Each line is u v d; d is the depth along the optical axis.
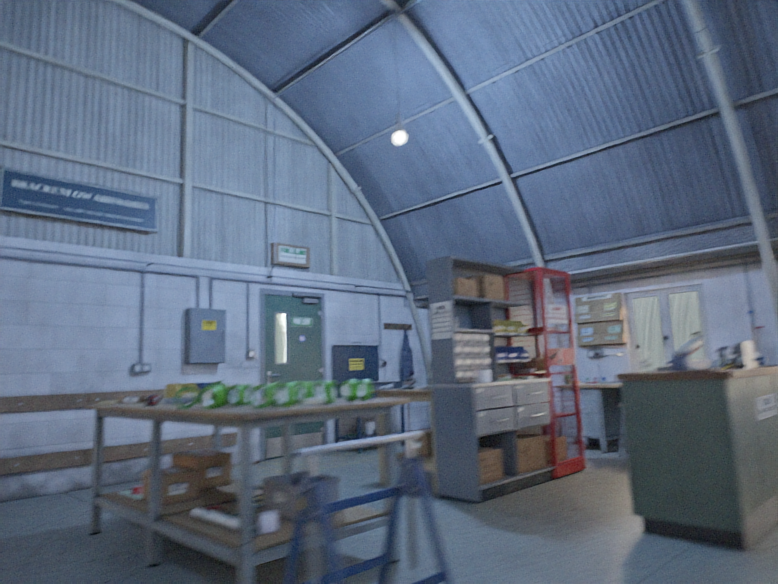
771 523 3.363
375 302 8.425
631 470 3.425
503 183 7.105
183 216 6.514
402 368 8.512
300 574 2.863
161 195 6.420
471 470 4.267
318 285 7.707
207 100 6.995
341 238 8.256
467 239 7.926
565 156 6.445
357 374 7.911
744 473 3.127
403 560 3.017
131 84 6.282
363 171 8.247
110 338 5.729
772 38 4.791
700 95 5.359
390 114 7.241
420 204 7.963
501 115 6.545
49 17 5.826
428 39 6.164
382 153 7.816
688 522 3.177
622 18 5.154
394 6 5.767
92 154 5.941
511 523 3.657
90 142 5.955
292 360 7.249
